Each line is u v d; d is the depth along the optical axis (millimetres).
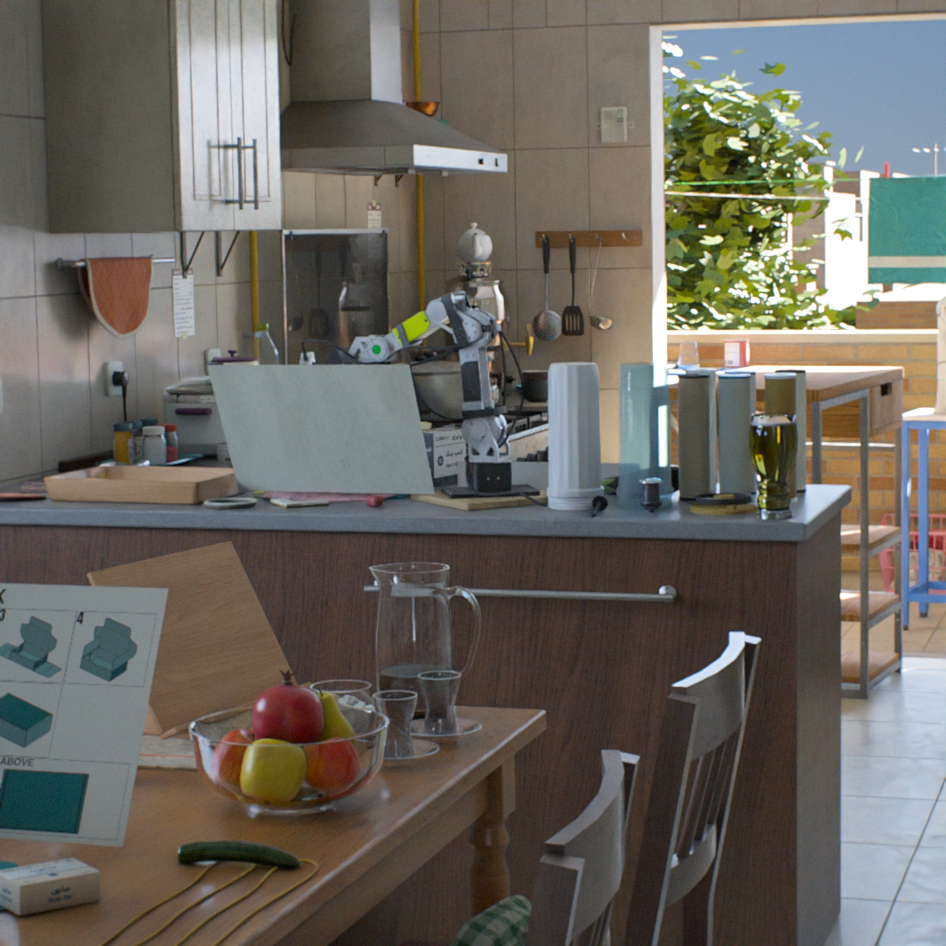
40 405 5174
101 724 2567
